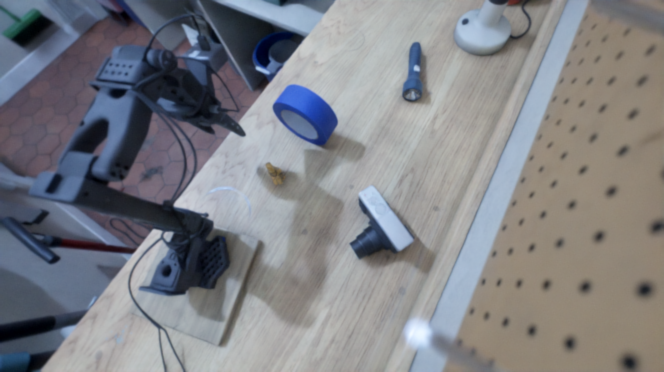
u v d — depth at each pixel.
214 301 0.424
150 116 0.282
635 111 0.138
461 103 0.536
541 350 0.118
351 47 0.609
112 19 2.051
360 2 0.658
